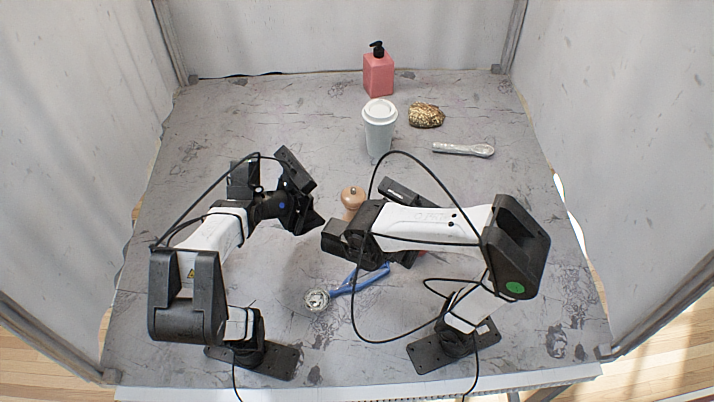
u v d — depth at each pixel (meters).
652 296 0.772
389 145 1.226
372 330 0.934
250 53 1.428
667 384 1.638
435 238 0.626
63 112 0.809
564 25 1.083
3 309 0.565
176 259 0.572
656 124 0.760
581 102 1.042
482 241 0.546
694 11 0.617
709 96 0.609
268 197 0.860
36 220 0.711
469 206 1.141
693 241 0.658
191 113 1.378
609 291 0.955
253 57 1.441
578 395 1.642
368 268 0.769
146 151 1.222
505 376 0.868
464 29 1.392
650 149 0.780
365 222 0.695
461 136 1.304
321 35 1.405
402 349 0.907
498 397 1.655
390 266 1.032
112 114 1.007
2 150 0.632
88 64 0.892
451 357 0.883
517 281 0.573
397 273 1.020
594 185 1.005
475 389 0.854
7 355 1.713
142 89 1.180
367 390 0.857
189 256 0.574
